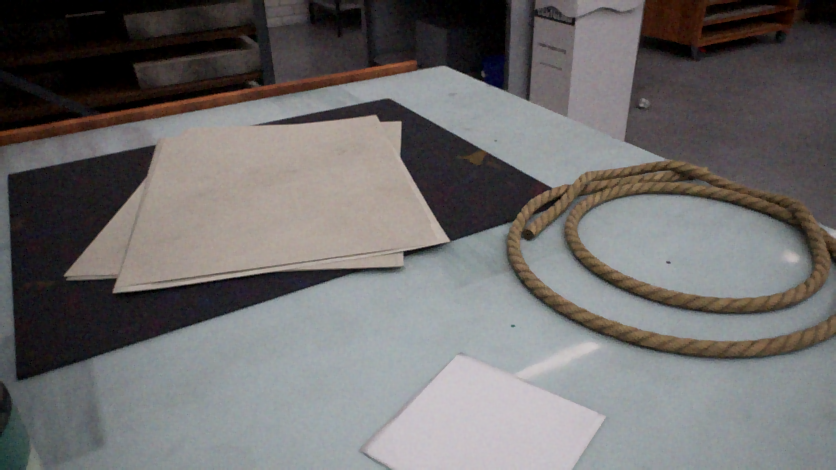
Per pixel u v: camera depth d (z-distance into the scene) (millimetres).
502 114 820
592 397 382
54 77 2154
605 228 558
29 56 1928
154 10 2093
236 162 683
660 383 391
